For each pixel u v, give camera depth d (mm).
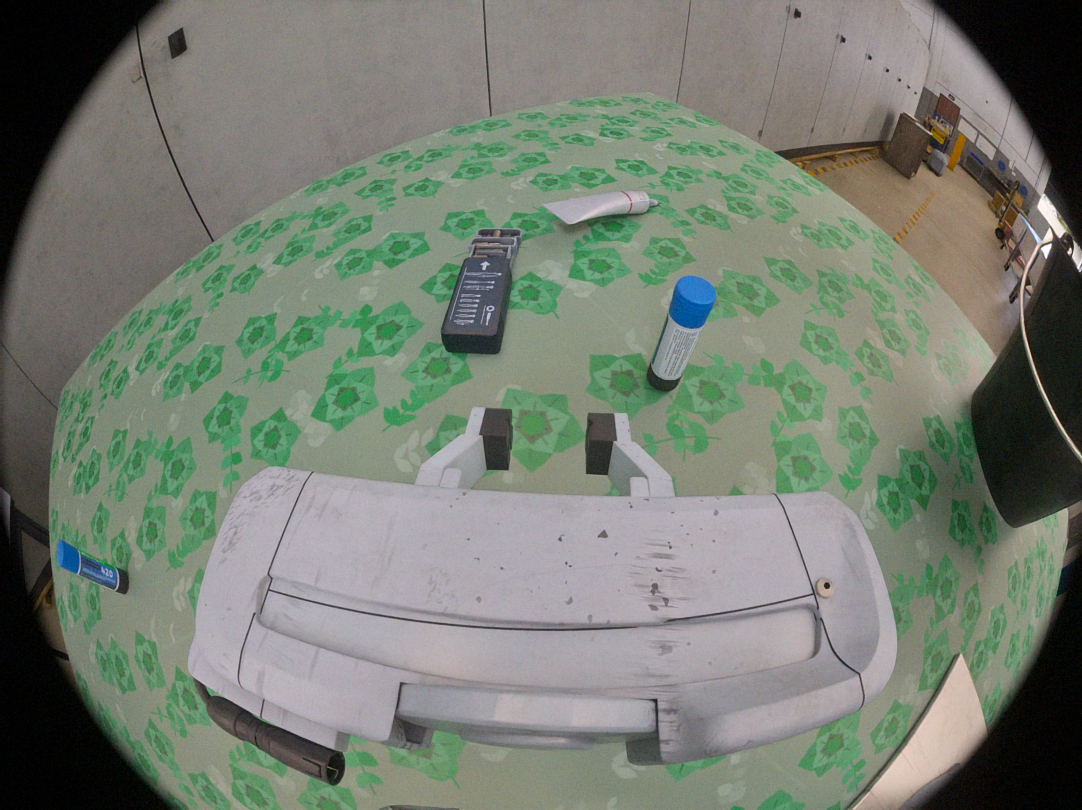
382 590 84
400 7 535
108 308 529
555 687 70
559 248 386
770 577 86
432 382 304
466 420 288
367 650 73
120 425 278
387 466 269
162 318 364
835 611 74
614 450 139
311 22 446
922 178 2926
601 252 383
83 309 455
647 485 121
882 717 148
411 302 349
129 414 286
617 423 145
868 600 71
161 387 305
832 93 1643
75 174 237
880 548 225
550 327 332
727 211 437
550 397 297
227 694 61
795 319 344
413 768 161
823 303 358
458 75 774
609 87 1034
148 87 278
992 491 227
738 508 103
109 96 191
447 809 64
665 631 80
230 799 103
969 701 109
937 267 1733
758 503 105
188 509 240
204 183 568
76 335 464
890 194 2258
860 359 320
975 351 339
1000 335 1455
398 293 356
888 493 248
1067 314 91
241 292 373
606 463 146
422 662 73
